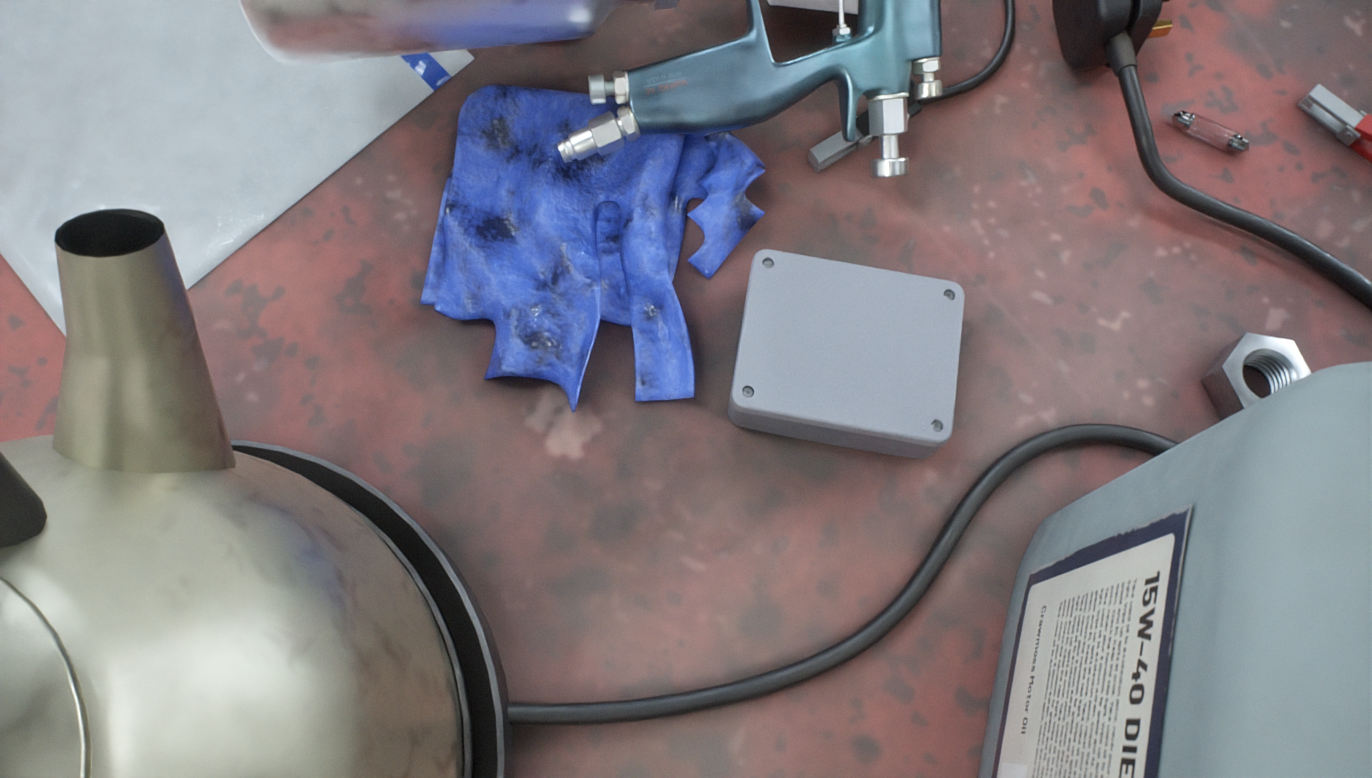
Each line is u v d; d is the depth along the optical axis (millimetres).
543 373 377
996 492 368
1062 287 393
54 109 424
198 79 428
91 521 229
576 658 353
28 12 440
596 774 341
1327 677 183
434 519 368
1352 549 188
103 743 199
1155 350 384
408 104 423
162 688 210
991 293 392
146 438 248
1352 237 397
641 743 344
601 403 381
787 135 415
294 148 417
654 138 391
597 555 364
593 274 379
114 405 244
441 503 370
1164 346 385
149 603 219
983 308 390
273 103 424
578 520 368
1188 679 209
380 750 250
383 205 408
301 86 426
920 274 395
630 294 389
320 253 402
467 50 430
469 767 312
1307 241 388
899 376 351
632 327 382
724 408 380
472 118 402
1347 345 383
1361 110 405
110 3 441
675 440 376
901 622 355
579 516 368
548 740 344
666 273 374
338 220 406
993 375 382
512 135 407
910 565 361
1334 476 196
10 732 190
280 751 224
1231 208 392
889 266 397
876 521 366
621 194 395
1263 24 428
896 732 343
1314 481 198
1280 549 197
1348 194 403
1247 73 421
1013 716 309
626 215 391
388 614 280
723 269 397
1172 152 410
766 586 359
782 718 345
